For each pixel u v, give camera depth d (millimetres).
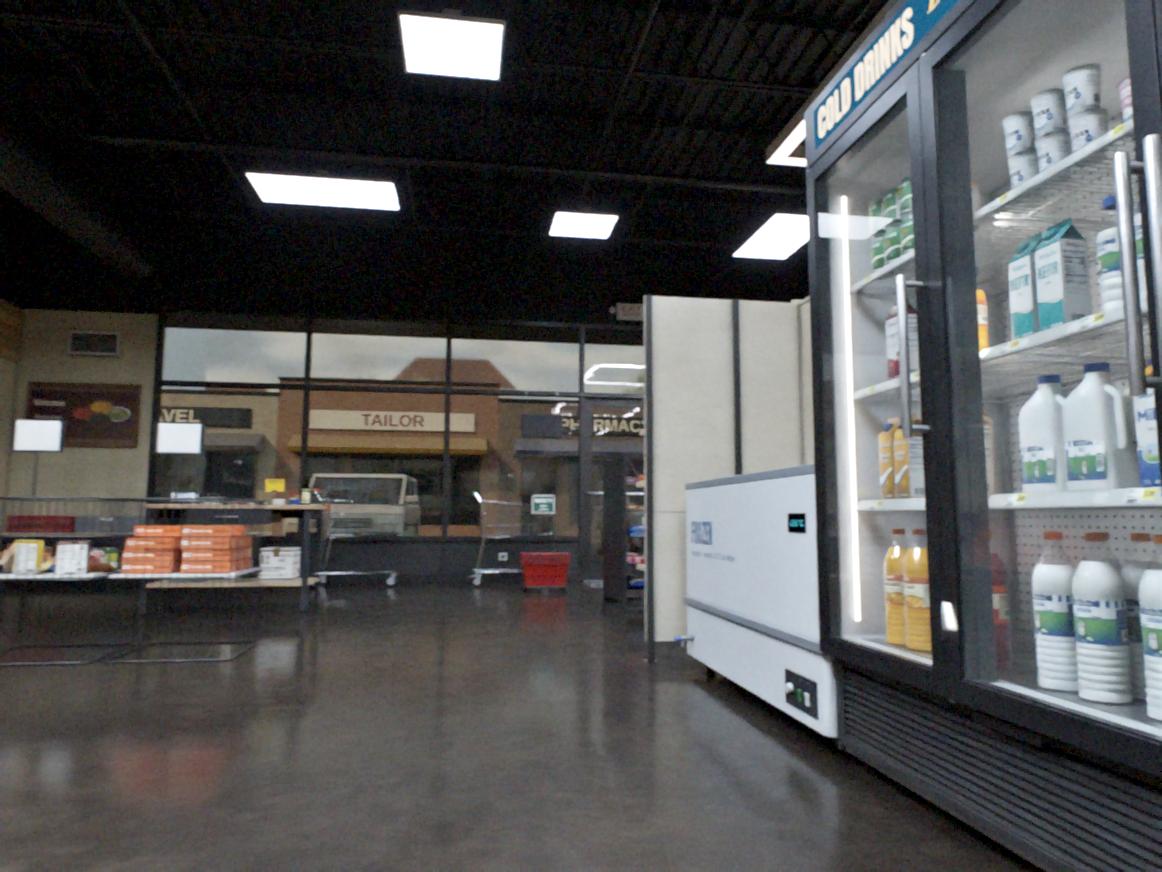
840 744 2301
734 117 6978
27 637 4629
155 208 7664
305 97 6673
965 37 1712
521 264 9286
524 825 1818
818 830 1795
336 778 2141
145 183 8350
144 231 8657
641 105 6709
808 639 2451
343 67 6160
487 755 2355
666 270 9563
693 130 7213
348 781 2117
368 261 9007
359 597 7046
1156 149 1162
